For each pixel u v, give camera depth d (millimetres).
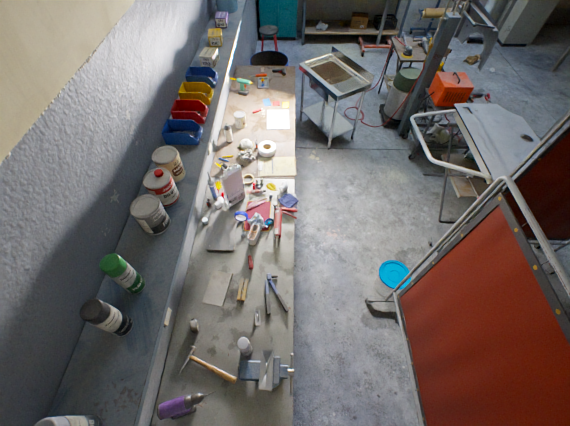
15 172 703
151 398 1466
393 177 3584
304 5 5019
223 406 1492
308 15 5693
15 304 712
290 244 2040
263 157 2541
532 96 4546
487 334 1300
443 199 3125
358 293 2738
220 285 1867
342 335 2522
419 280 1971
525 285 1103
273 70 3331
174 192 1208
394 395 2264
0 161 666
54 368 838
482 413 1323
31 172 747
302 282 2806
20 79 710
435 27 5785
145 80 1324
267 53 4333
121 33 1128
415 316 2022
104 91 1033
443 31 2909
